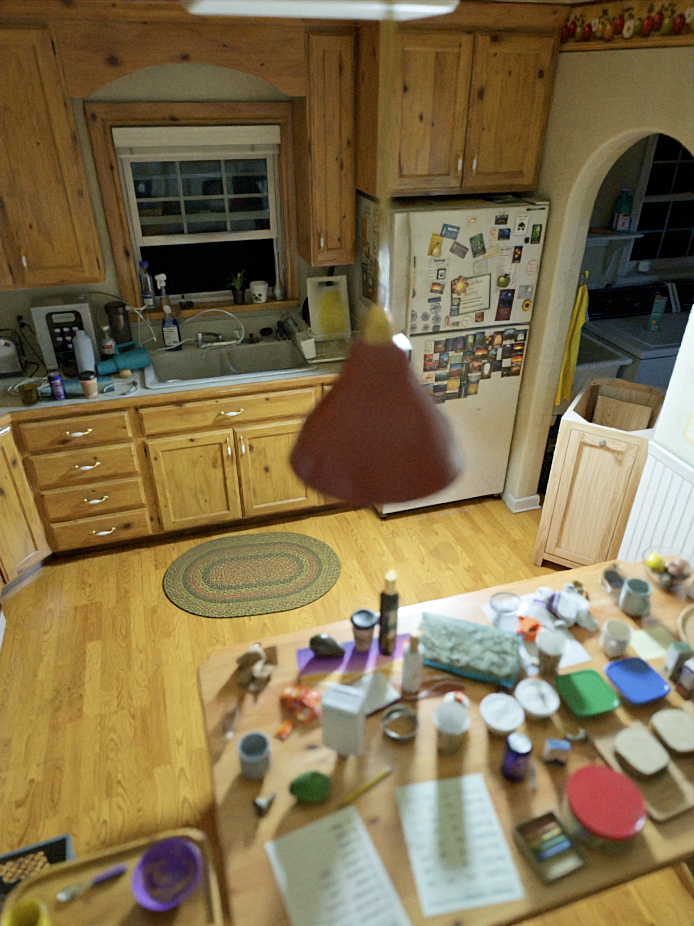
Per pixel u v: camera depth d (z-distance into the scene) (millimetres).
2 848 2139
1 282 2818
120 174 3082
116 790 2312
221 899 2010
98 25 2469
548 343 3233
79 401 2935
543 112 2856
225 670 1825
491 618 2004
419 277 2954
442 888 1341
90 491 3155
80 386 3068
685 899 2017
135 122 2919
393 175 2797
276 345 3565
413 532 3617
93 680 2728
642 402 3283
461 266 2989
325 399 1004
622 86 2438
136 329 3404
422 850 1406
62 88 2539
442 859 1390
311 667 1832
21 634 2949
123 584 3239
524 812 1480
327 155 2957
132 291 3302
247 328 3586
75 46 2482
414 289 2972
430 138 2770
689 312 4099
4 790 2310
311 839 1425
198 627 2990
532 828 1437
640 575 2182
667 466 2523
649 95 2322
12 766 2390
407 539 3562
